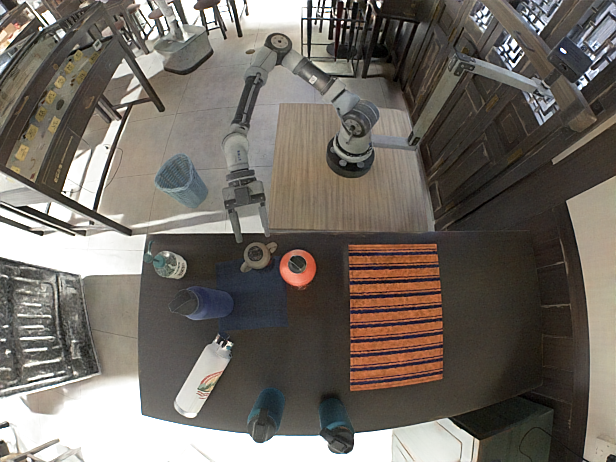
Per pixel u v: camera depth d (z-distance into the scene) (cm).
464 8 86.3
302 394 58.8
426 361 60.8
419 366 60.4
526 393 64.2
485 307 65.3
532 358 59.5
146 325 62.8
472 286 67.3
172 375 59.0
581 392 41.4
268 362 61.3
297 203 81.4
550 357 57.5
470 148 111.7
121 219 154.0
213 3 170.2
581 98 40.6
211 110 181.3
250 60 200.3
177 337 62.3
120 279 141.7
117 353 127.2
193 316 45.9
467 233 72.2
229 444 114.3
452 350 61.8
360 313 64.9
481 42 83.1
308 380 60.0
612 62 30.0
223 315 59.9
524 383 57.1
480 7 76.9
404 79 180.8
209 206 157.1
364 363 61.0
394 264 68.8
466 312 65.0
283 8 234.5
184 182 158.4
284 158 86.3
